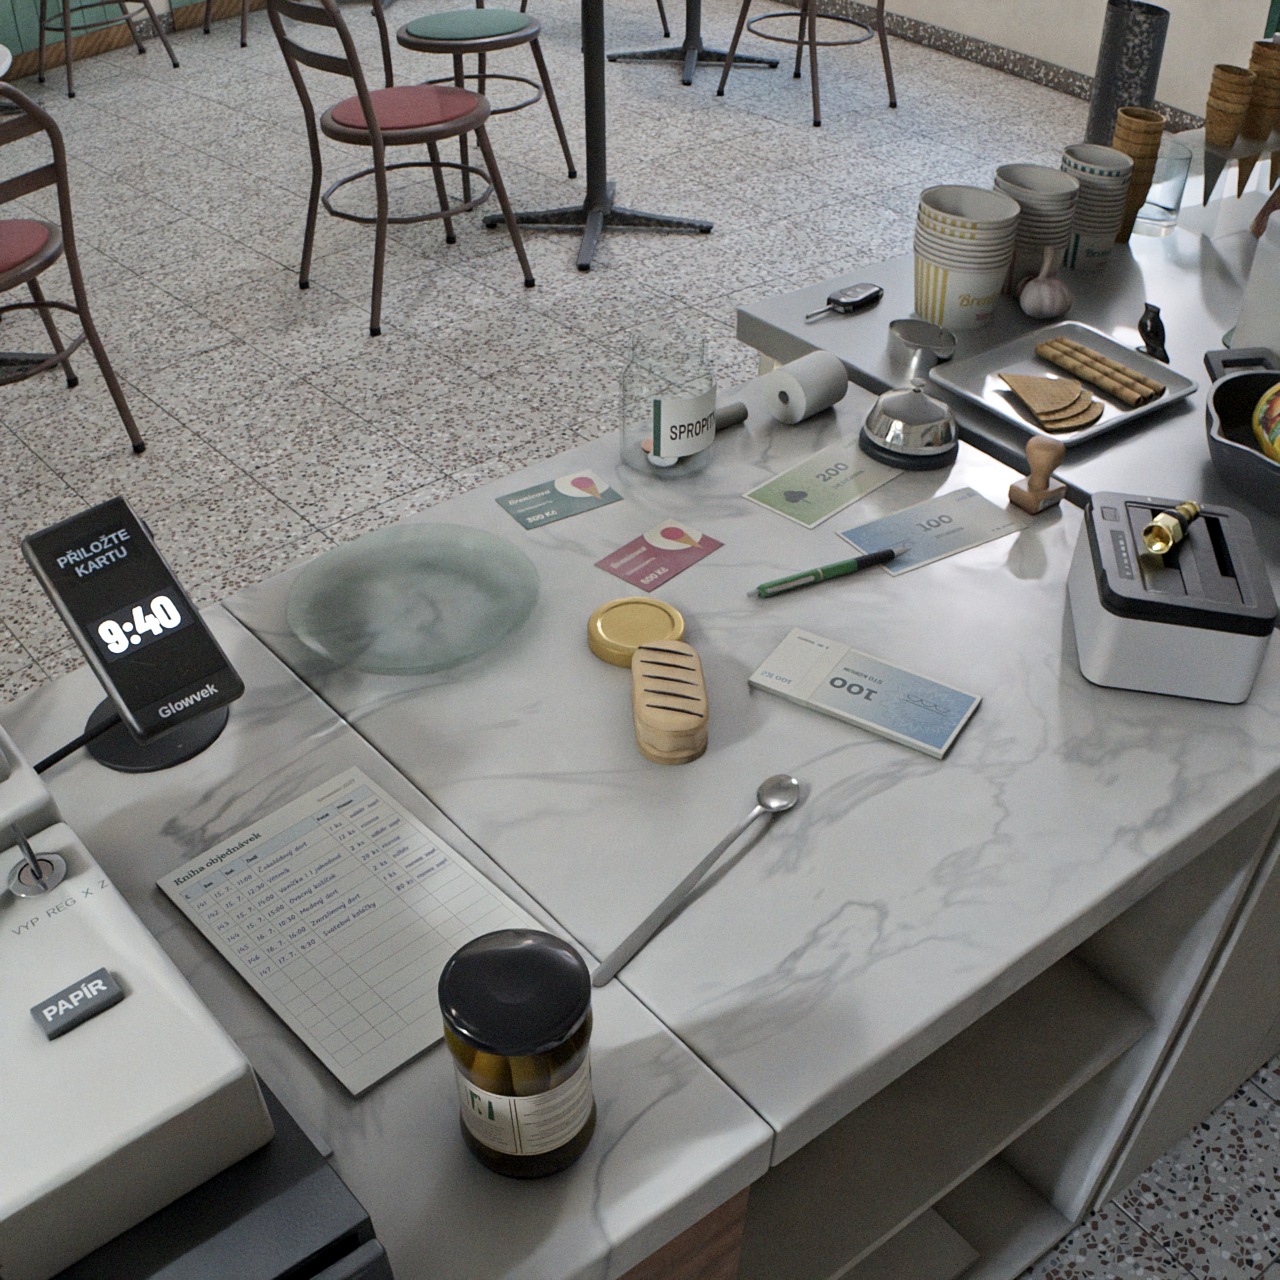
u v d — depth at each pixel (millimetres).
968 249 1173
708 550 1021
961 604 980
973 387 1172
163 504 2702
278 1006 773
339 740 906
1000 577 1000
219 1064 562
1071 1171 1524
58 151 2292
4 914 614
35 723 930
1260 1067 1835
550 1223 695
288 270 3374
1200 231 1426
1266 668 940
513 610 983
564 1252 685
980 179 3721
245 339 3136
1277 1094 1809
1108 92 3746
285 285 3316
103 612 823
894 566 1007
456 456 2761
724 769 880
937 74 4388
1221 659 885
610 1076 745
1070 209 1215
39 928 608
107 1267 572
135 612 828
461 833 853
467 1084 656
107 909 613
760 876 826
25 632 2467
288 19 5045
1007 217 1193
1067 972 1322
